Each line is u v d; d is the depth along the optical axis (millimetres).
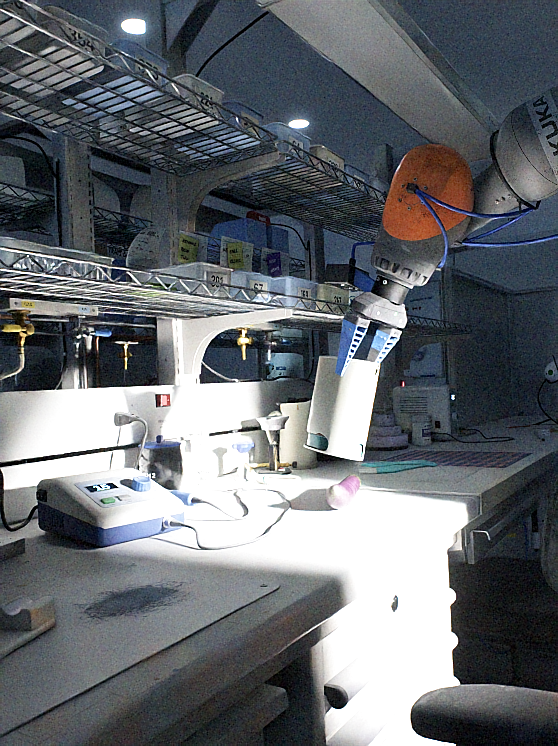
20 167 1834
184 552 922
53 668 548
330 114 3883
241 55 3140
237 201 3031
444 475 1486
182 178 1588
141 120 1282
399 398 2387
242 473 1574
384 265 1013
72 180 1782
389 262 1010
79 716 471
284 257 1822
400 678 1002
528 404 4285
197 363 1606
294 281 1499
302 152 1559
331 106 3770
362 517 1104
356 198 1872
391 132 4210
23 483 1182
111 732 469
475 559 1354
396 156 2756
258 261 2766
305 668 792
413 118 2149
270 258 1760
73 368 1762
